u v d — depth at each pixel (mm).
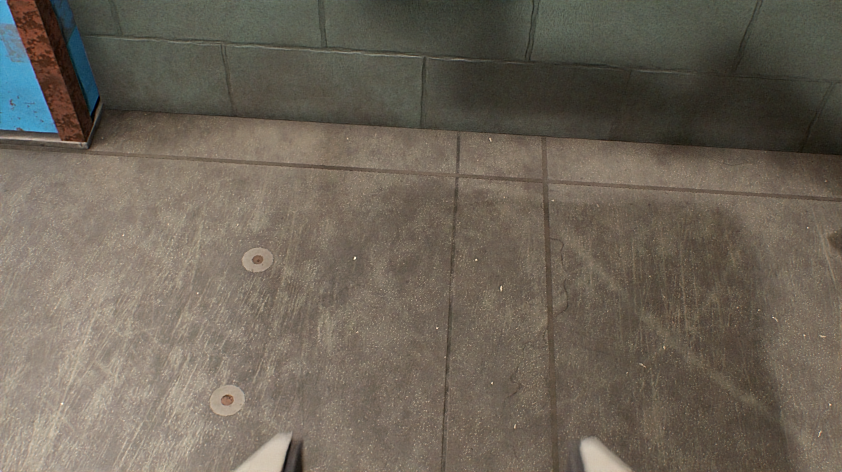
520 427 1529
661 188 1880
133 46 1831
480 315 1668
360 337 1629
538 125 1939
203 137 1928
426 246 1764
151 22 1781
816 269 1761
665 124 1917
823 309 1702
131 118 1957
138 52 1843
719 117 1893
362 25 1759
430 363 1601
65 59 1749
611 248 1777
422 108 1919
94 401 1532
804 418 1557
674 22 1713
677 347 1639
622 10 1699
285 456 146
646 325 1666
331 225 1789
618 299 1701
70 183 1835
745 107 1868
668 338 1650
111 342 1606
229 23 1773
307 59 1833
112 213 1790
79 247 1735
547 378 1590
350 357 1603
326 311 1662
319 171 1878
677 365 1615
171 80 1897
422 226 1796
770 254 1781
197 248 1743
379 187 1856
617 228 1809
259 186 1847
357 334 1633
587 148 1946
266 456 146
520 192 1861
